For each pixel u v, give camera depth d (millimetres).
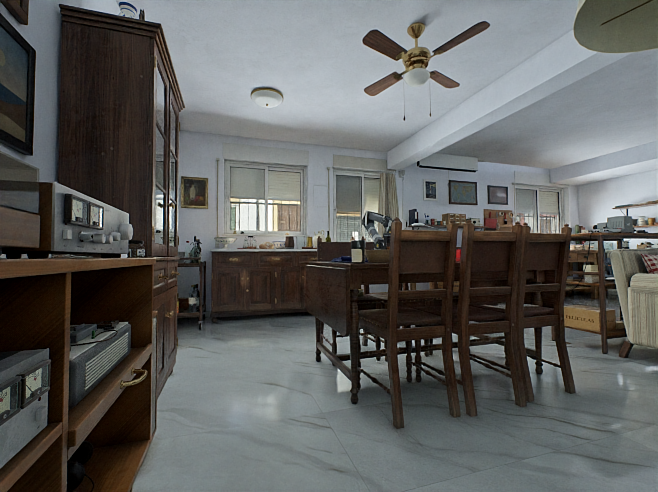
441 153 4994
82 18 1394
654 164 4978
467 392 1579
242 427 1472
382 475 1144
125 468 968
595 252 5562
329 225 4755
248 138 4472
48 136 1307
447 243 1600
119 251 824
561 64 2446
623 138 4407
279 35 2408
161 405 1697
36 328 533
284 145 4626
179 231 4156
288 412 1611
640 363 2298
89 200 645
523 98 2852
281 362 2373
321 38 2444
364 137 4488
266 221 4609
